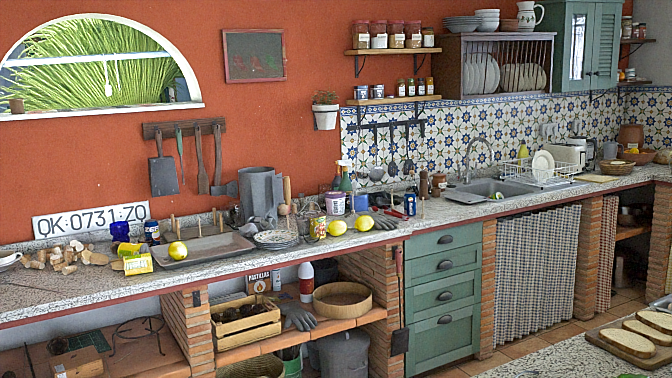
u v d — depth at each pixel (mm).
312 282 2793
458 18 3119
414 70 3247
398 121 3244
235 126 2777
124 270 2153
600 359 1425
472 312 2991
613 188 3376
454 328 2956
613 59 3663
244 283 2946
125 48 3154
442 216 2745
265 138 2868
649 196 4220
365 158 3184
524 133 3788
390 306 2707
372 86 3019
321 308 2640
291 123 2926
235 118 2770
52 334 2517
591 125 4121
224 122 2725
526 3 3370
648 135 4151
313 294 2733
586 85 3576
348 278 3024
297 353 2903
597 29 3533
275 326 2451
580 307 3533
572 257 3384
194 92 2765
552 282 3351
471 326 3017
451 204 2972
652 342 1432
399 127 3264
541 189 3235
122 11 2431
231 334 2392
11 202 2351
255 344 2398
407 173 3299
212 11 2622
